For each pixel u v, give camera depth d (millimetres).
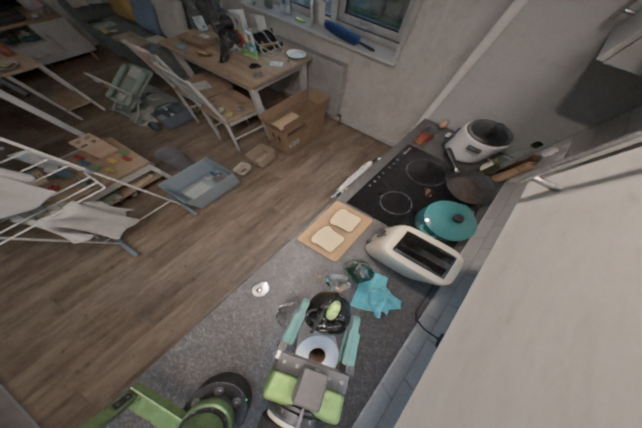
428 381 162
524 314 145
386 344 614
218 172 1836
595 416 89
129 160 1359
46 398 1108
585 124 749
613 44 442
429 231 706
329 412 204
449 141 948
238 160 1917
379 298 661
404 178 894
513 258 193
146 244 1511
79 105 1896
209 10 1275
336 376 228
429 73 1327
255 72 1408
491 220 782
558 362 112
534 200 236
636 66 432
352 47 1428
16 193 701
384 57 1400
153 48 1675
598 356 102
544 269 160
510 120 875
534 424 101
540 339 126
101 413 396
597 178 190
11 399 1090
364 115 1977
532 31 624
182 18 1740
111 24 2002
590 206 173
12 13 1924
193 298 1377
